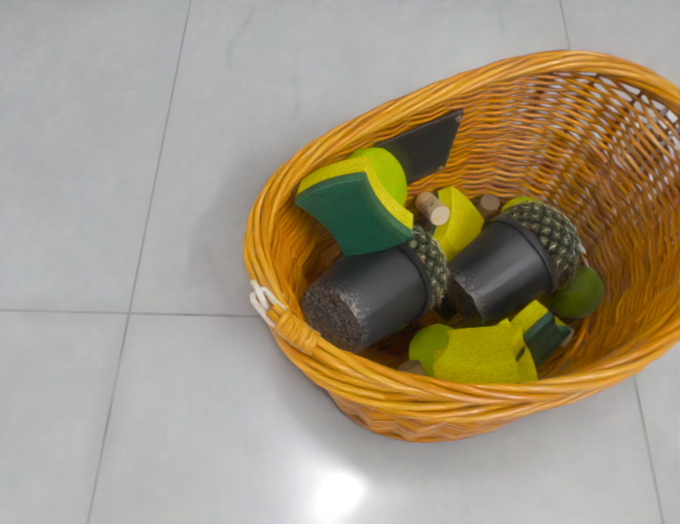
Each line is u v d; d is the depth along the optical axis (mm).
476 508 624
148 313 722
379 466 643
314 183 491
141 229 774
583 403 673
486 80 569
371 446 652
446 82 565
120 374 689
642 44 918
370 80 887
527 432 659
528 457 647
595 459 646
